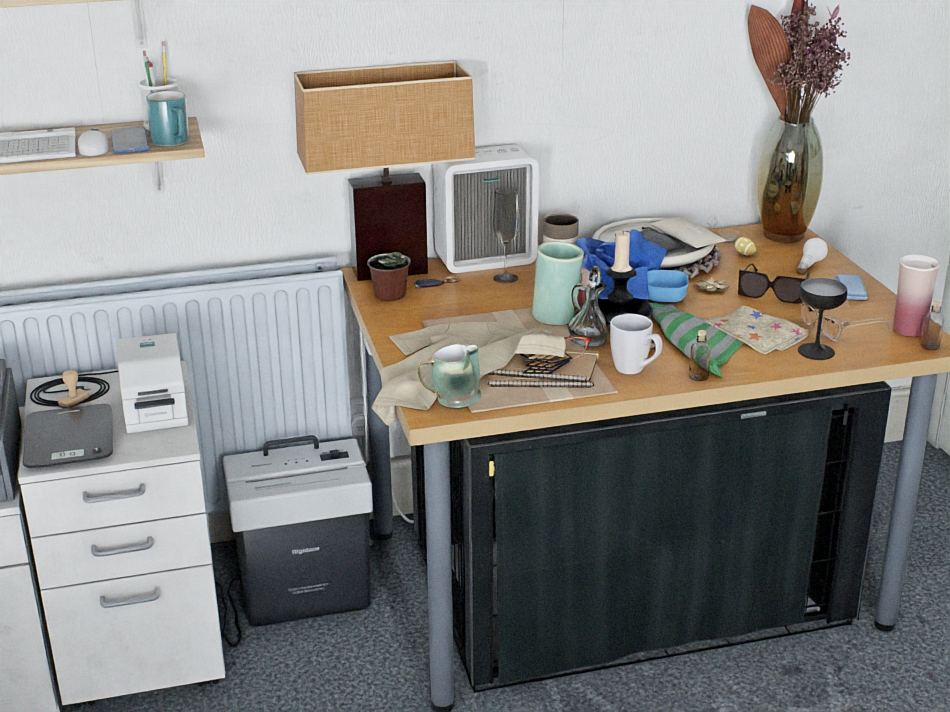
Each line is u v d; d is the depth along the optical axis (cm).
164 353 271.6
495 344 273.1
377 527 343.3
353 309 304.3
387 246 308.8
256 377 310.7
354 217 303.8
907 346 278.2
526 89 314.2
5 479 258.1
